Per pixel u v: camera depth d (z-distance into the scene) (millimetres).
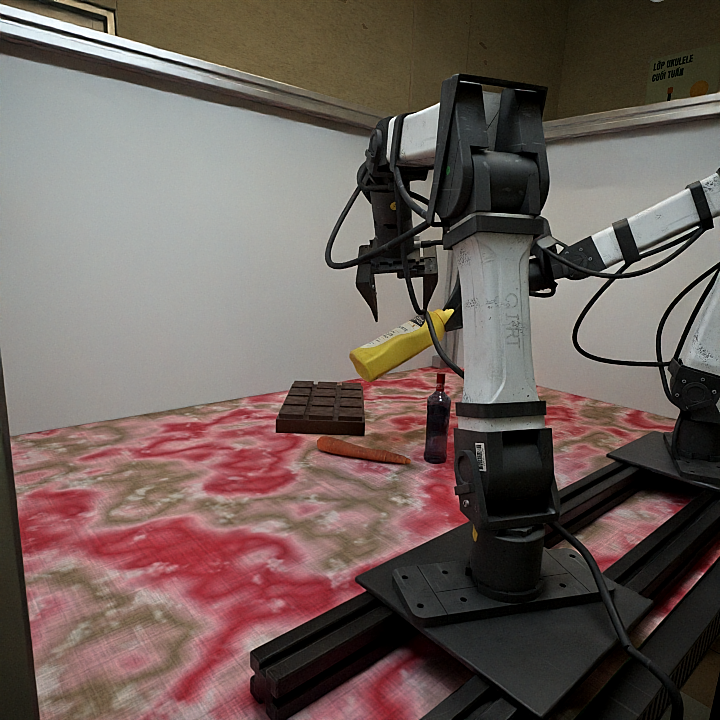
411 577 482
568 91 3634
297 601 527
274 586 549
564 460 927
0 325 886
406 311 1531
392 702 414
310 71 2413
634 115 1170
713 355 773
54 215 908
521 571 449
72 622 485
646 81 3252
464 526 596
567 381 1393
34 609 500
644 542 590
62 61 874
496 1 3108
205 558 593
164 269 1049
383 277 1445
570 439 1036
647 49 3229
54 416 967
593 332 1325
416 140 597
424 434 1029
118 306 1005
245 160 1118
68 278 940
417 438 1005
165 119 997
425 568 496
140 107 965
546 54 3509
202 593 533
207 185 1074
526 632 432
